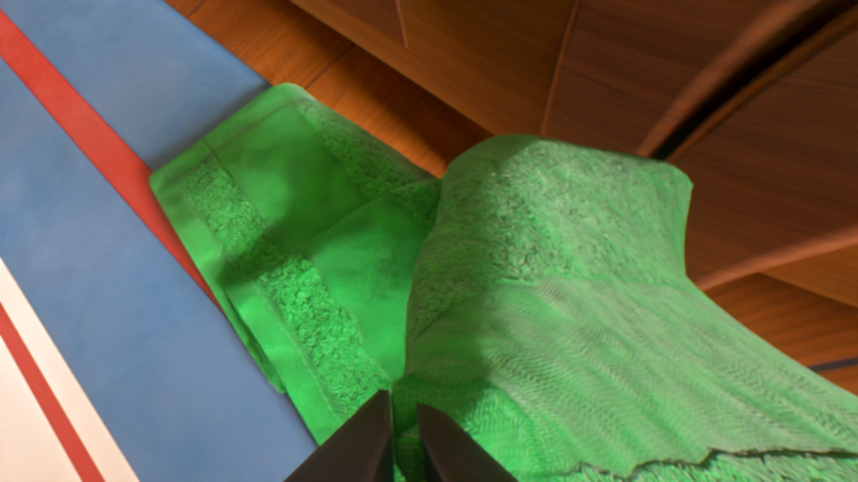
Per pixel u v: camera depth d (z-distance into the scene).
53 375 0.264
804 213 0.303
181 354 0.236
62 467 0.250
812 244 0.324
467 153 0.206
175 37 0.281
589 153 0.219
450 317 0.120
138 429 0.237
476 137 0.678
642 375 0.122
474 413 0.092
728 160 0.293
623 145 0.329
